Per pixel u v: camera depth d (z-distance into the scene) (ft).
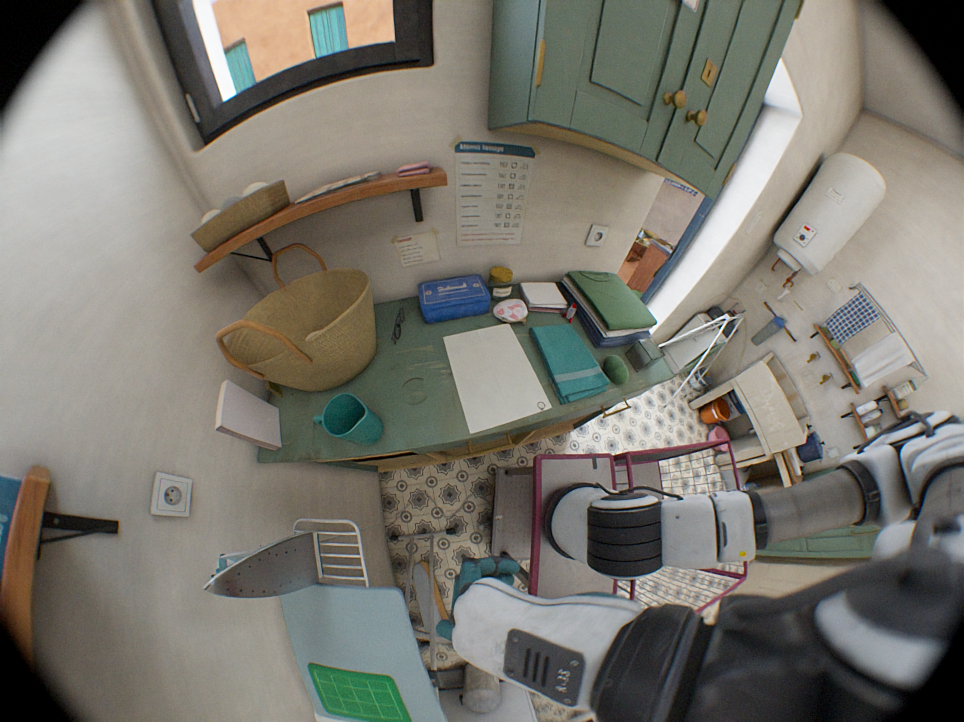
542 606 0.197
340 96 0.481
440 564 2.811
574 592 0.881
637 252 10.304
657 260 4.830
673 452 1.633
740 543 0.257
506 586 0.259
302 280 1.341
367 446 1.328
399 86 0.551
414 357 1.767
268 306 1.261
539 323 2.044
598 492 0.987
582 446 4.143
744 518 0.291
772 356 2.424
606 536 0.633
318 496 1.802
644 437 4.206
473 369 1.716
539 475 1.382
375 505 3.090
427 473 3.780
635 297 1.962
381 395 1.556
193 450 0.570
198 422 0.664
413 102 0.675
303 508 1.491
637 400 4.773
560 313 2.148
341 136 0.726
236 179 0.563
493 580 0.277
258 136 0.426
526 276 2.347
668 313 3.960
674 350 5.105
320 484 1.920
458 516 3.352
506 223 1.704
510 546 2.704
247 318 1.121
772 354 2.459
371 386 1.595
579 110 0.458
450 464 3.906
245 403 1.006
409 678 0.426
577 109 0.455
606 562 0.567
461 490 3.633
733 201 1.512
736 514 0.324
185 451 0.506
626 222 1.786
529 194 1.472
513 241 1.890
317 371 1.197
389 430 1.407
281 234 1.126
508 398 1.583
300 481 1.608
